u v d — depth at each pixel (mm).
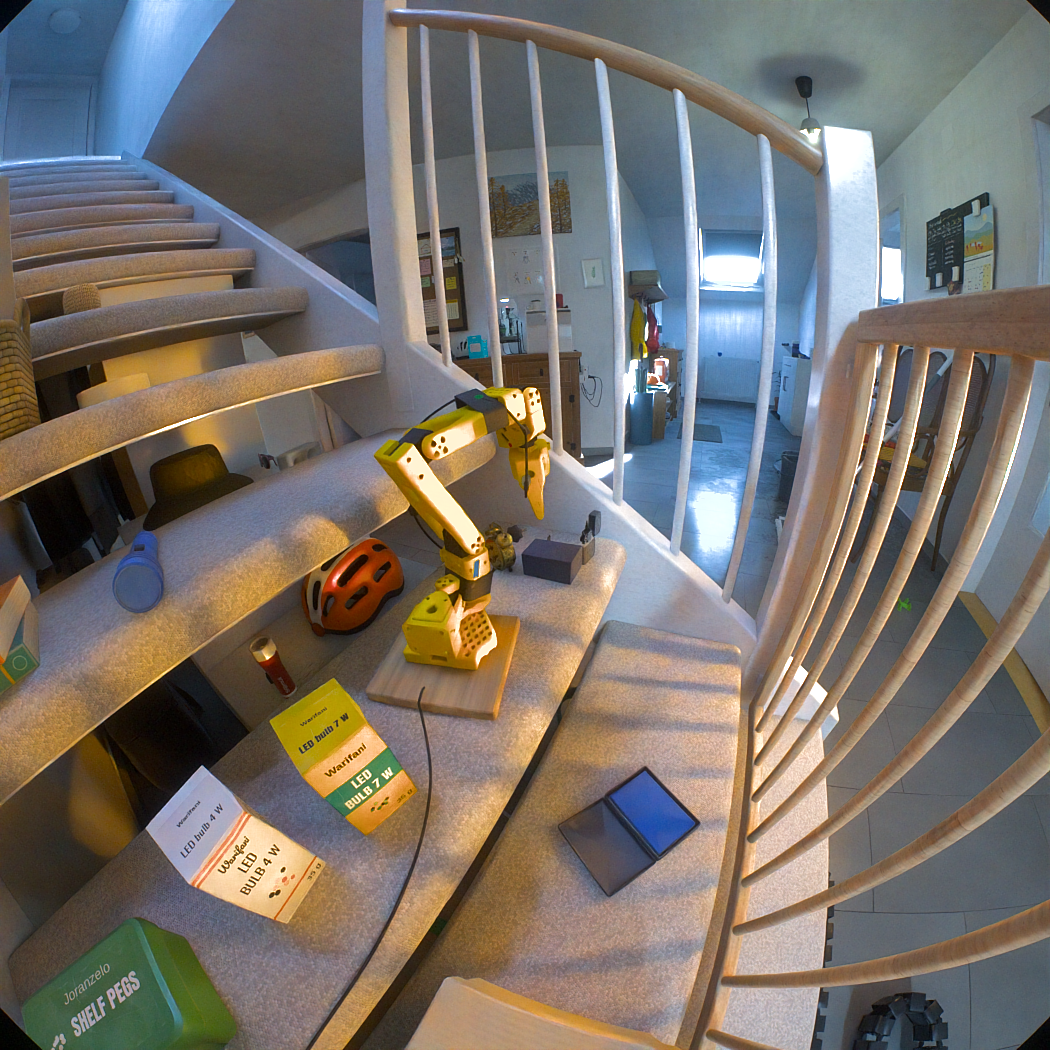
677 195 2681
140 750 526
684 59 918
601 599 521
